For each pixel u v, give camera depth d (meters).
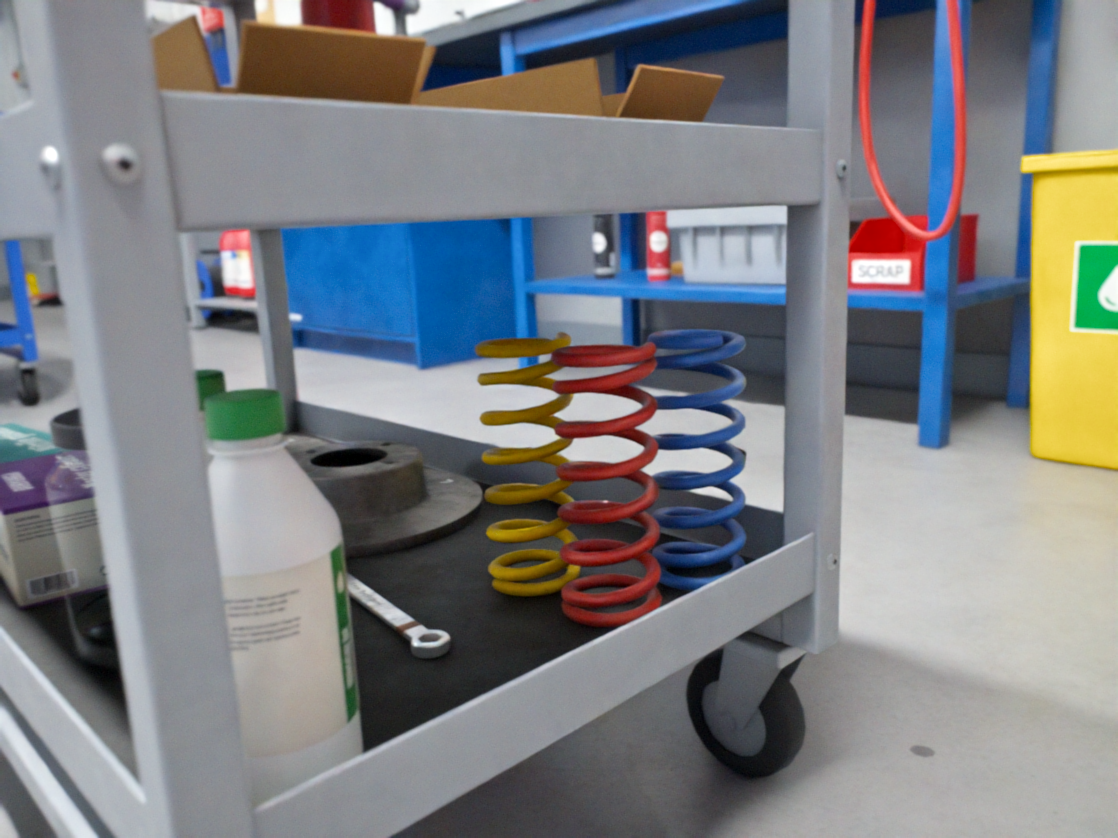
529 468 0.854
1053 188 1.394
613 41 2.379
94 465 0.308
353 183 0.341
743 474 1.492
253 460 0.393
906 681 0.827
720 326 2.455
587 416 1.973
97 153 0.276
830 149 0.558
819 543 0.612
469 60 2.566
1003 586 1.019
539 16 2.046
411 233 2.605
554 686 0.453
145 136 0.285
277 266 1.133
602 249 2.276
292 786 0.405
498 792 0.693
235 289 4.029
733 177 0.501
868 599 1.001
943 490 1.364
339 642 0.414
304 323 3.142
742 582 0.559
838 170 0.564
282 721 0.398
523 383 0.649
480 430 1.886
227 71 4.213
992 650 0.876
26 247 6.801
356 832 0.380
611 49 2.493
